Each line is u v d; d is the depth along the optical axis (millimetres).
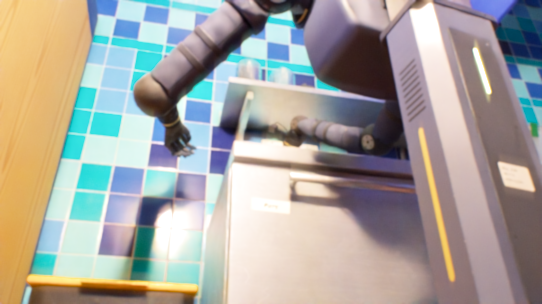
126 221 1510
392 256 1000
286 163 1056
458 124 597
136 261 1451
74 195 1519
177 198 1589
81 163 1582
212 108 1814
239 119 1723
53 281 987
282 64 2012
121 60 1843
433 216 583
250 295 894
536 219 548
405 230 1040
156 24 1980
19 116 1115
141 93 943
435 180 592
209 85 1870
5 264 1138
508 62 2342
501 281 491
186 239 1521
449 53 661
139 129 1697
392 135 1248
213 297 1097
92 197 1528
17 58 1057
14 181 1133
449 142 591
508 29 2487
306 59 2058
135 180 1591
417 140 643
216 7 2110
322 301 917
